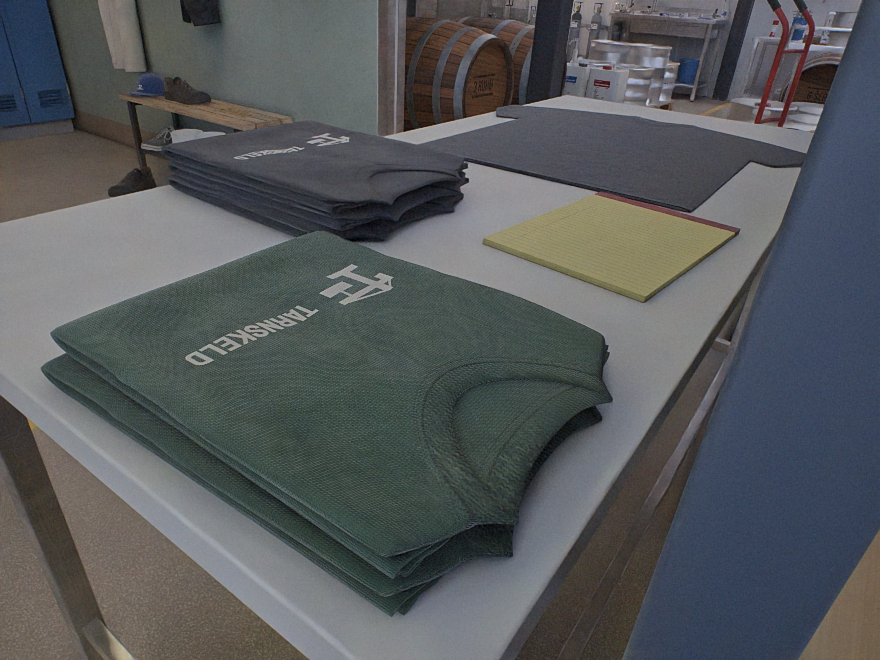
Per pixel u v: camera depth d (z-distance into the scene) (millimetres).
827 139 108
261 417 355
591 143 1218
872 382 119
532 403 398
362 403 376
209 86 3325
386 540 279
